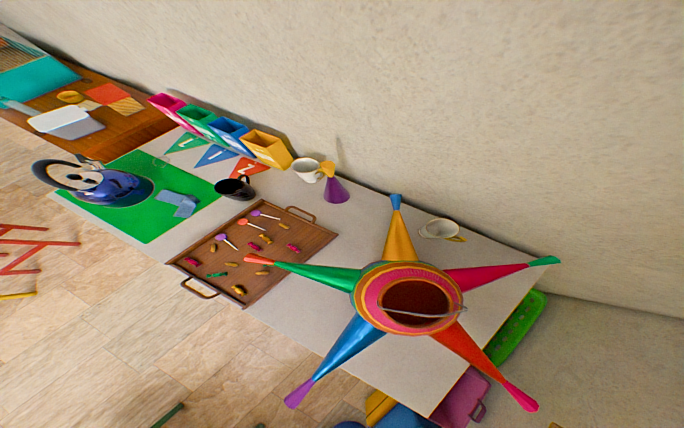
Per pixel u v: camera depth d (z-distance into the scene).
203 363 1.131
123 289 1.279
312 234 0.676
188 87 0.665
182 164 0.796
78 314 1.227
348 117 0.438
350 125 0.462
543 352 0.855
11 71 0.795
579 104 0.230
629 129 0.231
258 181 0.765
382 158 0.538
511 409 0.768
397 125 0.394
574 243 0.509
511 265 0.511
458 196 0.547
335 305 0.604
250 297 0.604
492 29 0.203
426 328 0.368
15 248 1.381
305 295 0.614
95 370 1.121
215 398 1.073
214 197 0.737
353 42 0.278
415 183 0.588
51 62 0.839
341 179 0.767
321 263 0.650
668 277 0.467
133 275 1.311
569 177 0.329
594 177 0.309
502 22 0.195
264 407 1.058
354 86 0.350
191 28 0.396
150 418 1.044
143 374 1.113
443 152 0.408
